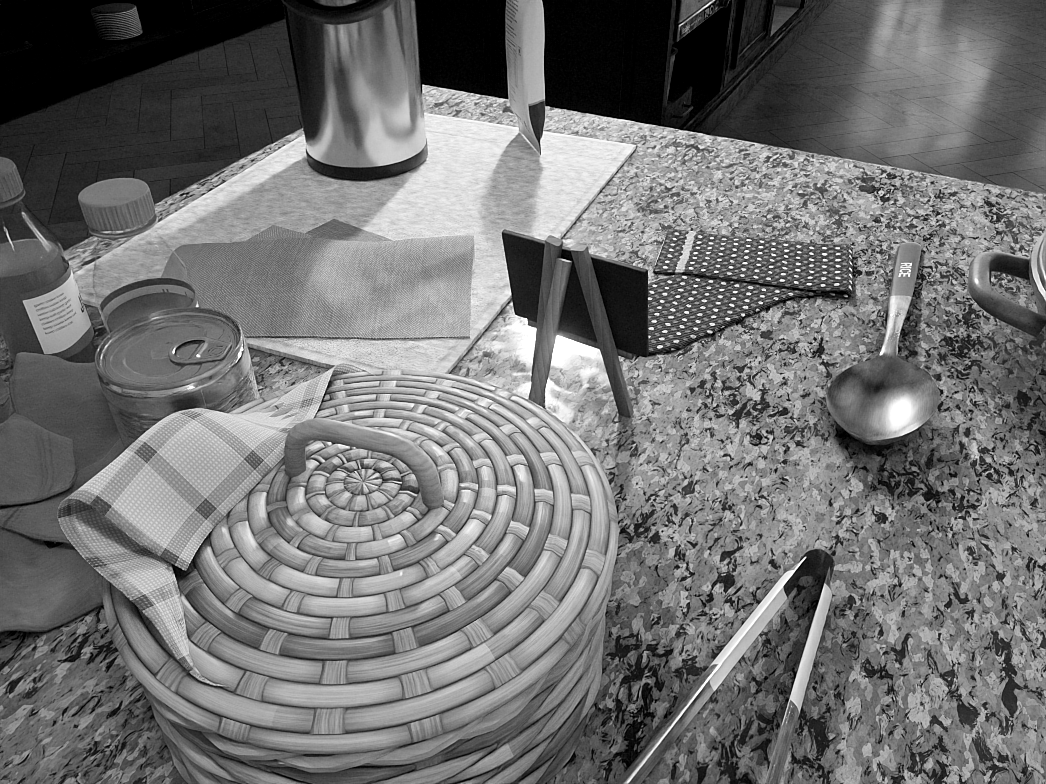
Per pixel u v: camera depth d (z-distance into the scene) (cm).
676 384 60.1
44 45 354.2
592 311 51.6
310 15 75.9
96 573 46.3
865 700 40.7
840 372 61.2
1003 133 341.0
